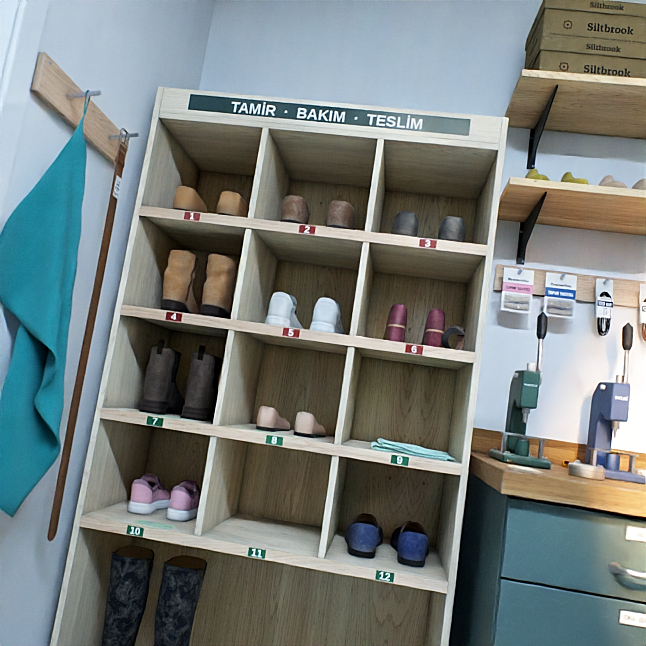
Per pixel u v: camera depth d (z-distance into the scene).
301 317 1.943
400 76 2.034
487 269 1.530
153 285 1.799
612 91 1.686
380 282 1.933
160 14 1.742
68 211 1.264
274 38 2.100
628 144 1.925
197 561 1.671
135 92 1.656
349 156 1.753
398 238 1.560
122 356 1.658
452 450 1.715
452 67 2.020
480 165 1.682
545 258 1.900
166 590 1.560
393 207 1.963
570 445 1.793
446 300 1.904
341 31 2.078
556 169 1.936
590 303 1.867
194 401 1.641
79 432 1.597
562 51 1.722
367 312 1.895
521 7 2.025
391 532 1.822
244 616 1.831
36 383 1.234
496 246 1.921
